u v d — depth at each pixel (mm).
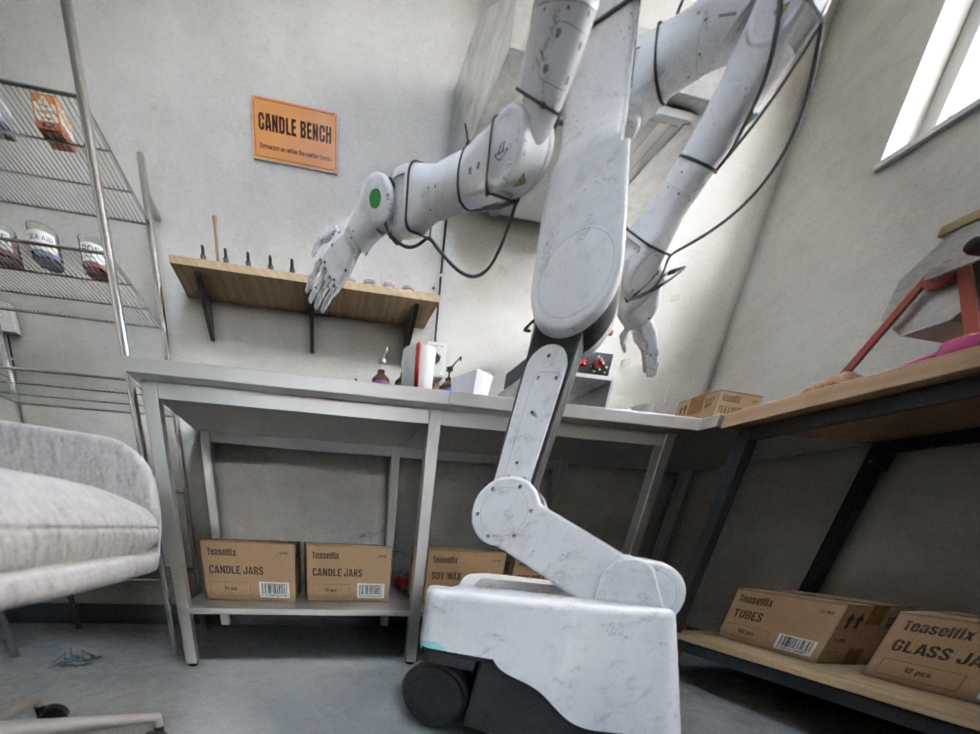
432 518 1836
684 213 785
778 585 1522
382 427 1340
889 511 1227
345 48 1209
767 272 1544
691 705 1198
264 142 1260
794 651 1117
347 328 1495
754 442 1126
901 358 1198
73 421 1487
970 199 1070
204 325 1429
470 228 1428
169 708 1020
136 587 1766
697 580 1289
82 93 859
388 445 1620
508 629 791
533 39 549
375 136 1296
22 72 1137
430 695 944
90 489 551
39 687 1106
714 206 1509
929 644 886
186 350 1450
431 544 1886
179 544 1158
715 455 1518
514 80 999
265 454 1626
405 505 1793
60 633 1618
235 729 932
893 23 1206
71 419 1483
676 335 1672
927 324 910
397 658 1506
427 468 1173
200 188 1286
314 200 1337
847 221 1314
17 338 1369
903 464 1197
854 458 1304
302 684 1215
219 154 1261
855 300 1297
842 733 1061
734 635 1286
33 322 1358
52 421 1477
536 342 768
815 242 1397
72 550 474
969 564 1079
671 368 1723
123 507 597
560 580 843
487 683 837
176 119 1217
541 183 1263
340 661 1441
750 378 1609
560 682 767
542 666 777
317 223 1362
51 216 1262
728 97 669
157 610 1814
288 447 1579
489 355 1600
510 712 824
